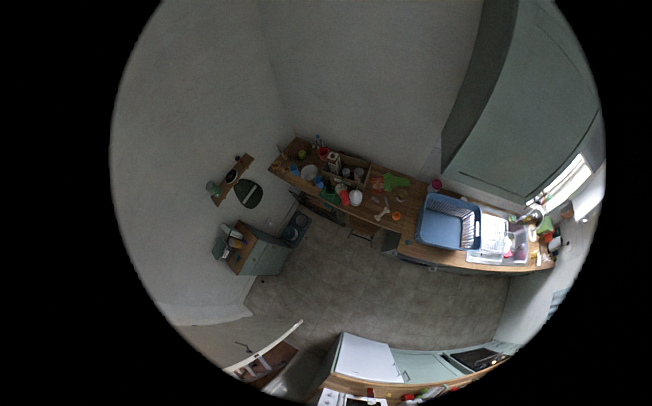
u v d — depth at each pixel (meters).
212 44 0.388
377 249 1.554
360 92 0.806
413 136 0.875
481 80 0.320
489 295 0.852
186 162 0.473
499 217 0.841
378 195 1.066
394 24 0.458
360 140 1.116
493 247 0.696
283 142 1.338
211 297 0.483
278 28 0.621
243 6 0.402
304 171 1.157
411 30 0.451
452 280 1.177
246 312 0.765
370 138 1.054
